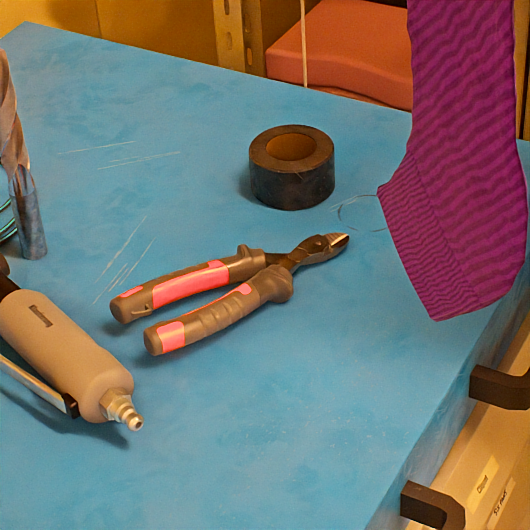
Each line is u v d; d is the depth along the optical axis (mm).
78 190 1017
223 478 770
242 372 843
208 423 807
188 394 829
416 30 457
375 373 835
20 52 1201
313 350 856
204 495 761
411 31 460
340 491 758
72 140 1076
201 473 775
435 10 442
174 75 1153
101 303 906
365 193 994
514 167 435
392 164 1024
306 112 1092
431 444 821
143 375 845
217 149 1054
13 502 764
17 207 917
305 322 879
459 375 838
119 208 995
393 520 788
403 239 521
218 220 976
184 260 940
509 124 429
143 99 1122
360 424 800
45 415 820
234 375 841
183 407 820
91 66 1173
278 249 944
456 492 860
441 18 440
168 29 1601
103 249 955
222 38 1213
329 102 1103
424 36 453
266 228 965
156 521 747
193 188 1012
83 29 1420
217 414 813
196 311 852
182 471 777
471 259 479
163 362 854
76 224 982
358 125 1072
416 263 518
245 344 864
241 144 1058
